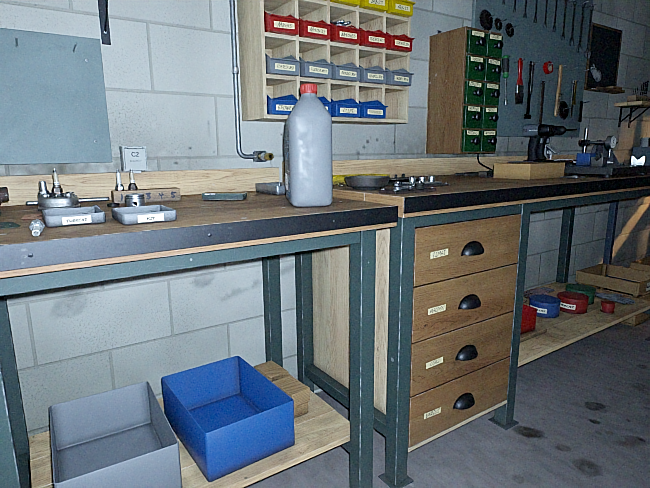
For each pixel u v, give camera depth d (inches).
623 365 86.31
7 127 47.23
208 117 59.75
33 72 47.68
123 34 52.74
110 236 31.65
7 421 31.51
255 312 68.44
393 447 55.14
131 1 52.64
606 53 109.41
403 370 53.13
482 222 56.72
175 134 57.79
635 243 136.63
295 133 43.51
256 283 67.72
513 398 67.52
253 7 55.73
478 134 77.34
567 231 109.33
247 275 66.68
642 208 135.36
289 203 48.86
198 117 59.03
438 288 54.18
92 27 50.94
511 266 61.71
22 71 47.16
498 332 62.57
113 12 51.83
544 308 88.79
